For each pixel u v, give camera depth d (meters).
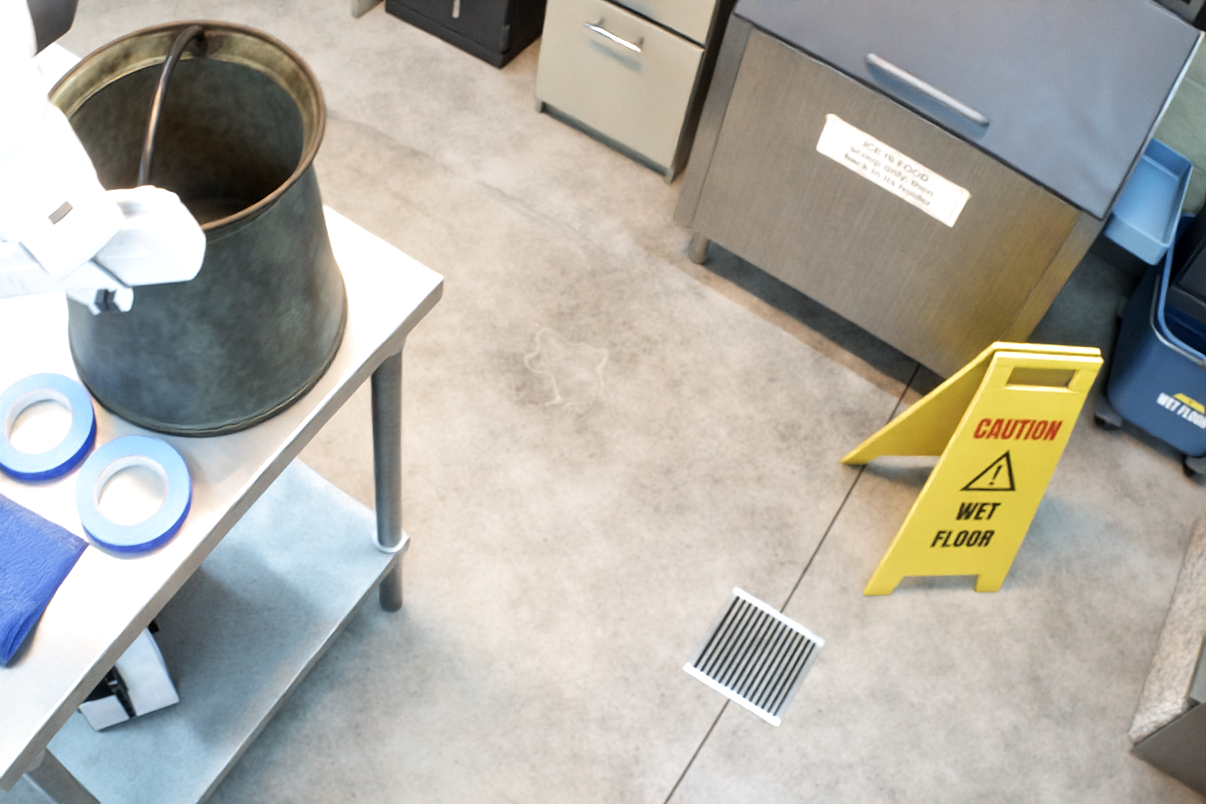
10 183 0.693
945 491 2.020
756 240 2.382
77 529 1.091
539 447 2.287
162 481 1.138
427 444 2.251
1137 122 1.788
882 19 1.896
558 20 2.529
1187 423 2.377
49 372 1.162
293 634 1.733
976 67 1.862
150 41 1.087
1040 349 1.827
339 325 1.257
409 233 2.533
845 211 2.197
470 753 1.929
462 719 1.961
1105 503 2.430
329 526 1.844
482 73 2.856
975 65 1.862
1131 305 2.594
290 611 1.753
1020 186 1.931
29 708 0.981
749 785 1.972
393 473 1.643
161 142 1.210
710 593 2.171
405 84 2.795
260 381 1.156
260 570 1.781
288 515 1.842
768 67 2.058
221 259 1.014
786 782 1.985
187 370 1.099
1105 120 1.806
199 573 1.759
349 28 2.885
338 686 1.955
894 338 2.356
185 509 1.111
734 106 2.166
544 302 2.485
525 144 2.738
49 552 1.064
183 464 1.132
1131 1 1.741
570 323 2.465
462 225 2.568
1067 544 2.355
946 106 1.896
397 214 2.558
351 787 1.860
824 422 2.428
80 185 0.728
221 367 1.111
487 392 2.338
